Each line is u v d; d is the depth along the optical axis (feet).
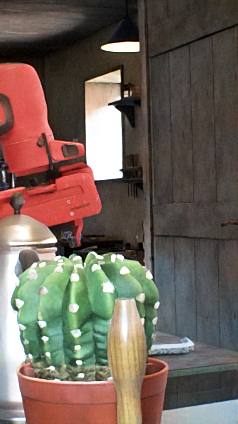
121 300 1.913
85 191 5.054
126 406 1.908
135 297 2.175
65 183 5.003
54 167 26.039
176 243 11.902
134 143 20.982
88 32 22.947
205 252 11.133
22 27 22.002
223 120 10.600
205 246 11.129
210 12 10.692
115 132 23.964
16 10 20.009
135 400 1.912
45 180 26.676
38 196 4.948
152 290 2.248
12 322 3.016
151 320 2.262
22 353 2.998
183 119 11.597
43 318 2.142
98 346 2.147
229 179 10.511
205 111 11.020
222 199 10.685
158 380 2.236
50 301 2.148
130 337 1.893
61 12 20.395
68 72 24.799
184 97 11.549
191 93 11.359
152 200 12.810
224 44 10.510
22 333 2.258
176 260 11.917
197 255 11.340
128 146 21.294
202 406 3.067
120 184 21.782
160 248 12.382
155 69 12.359
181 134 11.666
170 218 11.929
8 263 3.054
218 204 10.671
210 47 10.839
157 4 12.226
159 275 12.438
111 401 2.151
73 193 5.033
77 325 2.116
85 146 23.684
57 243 21.048
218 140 10.733
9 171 4.919
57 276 2.183
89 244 21.126
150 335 2.256
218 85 10.685
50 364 2.178
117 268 2.204
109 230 22.479
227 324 10.649
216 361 4.059
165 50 11.912
